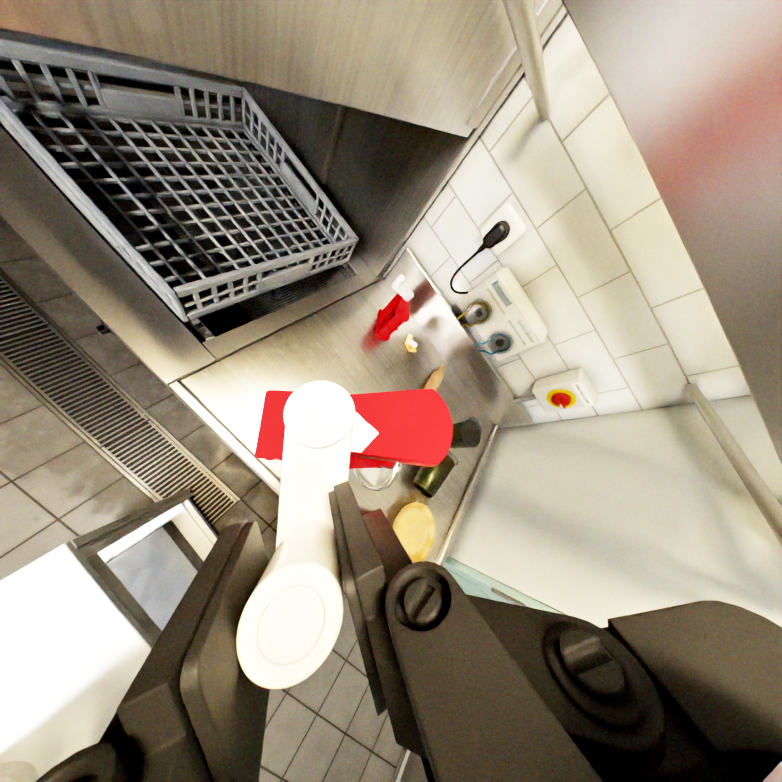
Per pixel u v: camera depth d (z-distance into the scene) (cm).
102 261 40.0
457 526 65.4
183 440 99.7
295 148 67.1
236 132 63.4
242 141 62.6
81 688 29.3
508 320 58.2
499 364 77.2
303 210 69.4
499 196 50.9
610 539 43.0
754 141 9.2
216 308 47.6
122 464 87.4
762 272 11.3
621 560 39.7
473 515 68.7
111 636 32.0
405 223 61.8
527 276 57.1
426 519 61.3
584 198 43.7
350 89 21.5
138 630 33.8
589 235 46.3
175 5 11.6
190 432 101.8
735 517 34.7
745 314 12.7
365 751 102.3
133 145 46.9
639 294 47.2
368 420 11.5
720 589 30.6
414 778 101.4
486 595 57.9
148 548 70.0
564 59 35.7
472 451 80.8
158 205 61.1
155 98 48.5
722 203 10.9
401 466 62.8
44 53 35.8
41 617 29.2
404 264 72.7
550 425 77.3
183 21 12.2
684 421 50.6
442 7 20.7
